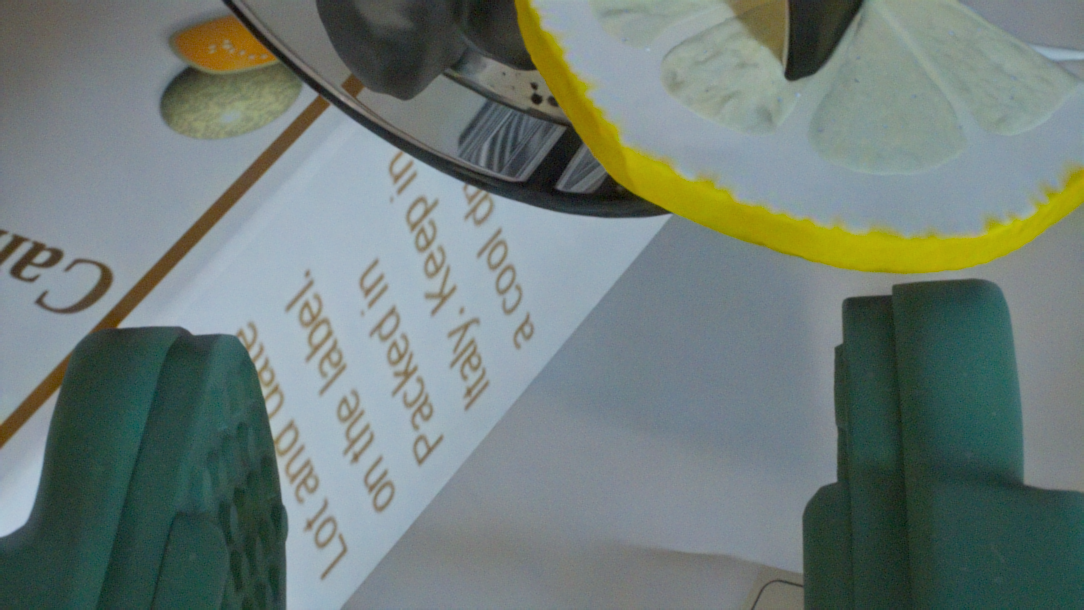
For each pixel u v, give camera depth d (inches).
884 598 6.42
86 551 6.82
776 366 22.71
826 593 6.49
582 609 27.29
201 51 17.05
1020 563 6.42
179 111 16.67
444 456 17.77
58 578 6.74
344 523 17.11
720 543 25.03
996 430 6.90
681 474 24.62
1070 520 6.53
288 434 16.46
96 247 15.94
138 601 6.71
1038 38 18.48
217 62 16.93
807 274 21.66
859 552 6.56
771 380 22.89
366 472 17.16
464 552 27.87
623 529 25.82
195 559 6.85
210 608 6.79
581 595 27.11
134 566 6.81
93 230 16.05
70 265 15.88
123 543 6.89
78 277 15.78
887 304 7.36
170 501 7.00
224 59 16.94
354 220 16.45
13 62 17.44
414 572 28.78
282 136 16.27
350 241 16.47
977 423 6.89
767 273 21.94
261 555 7.79
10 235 16.20
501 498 26.72
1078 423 20.98
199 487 7.15
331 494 16.94
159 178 16.25
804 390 22.72
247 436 7.71
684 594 25.99
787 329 22.29
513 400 18.22
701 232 22.07
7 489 14.73
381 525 17.42
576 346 24.20
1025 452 21.59
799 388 22.74
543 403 25.13
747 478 24.07
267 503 8.04
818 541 6.65
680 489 24.80
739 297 22.37
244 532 7.72
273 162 16.11
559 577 27.12
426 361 17.36
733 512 24.56
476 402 17.90
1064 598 6.31
